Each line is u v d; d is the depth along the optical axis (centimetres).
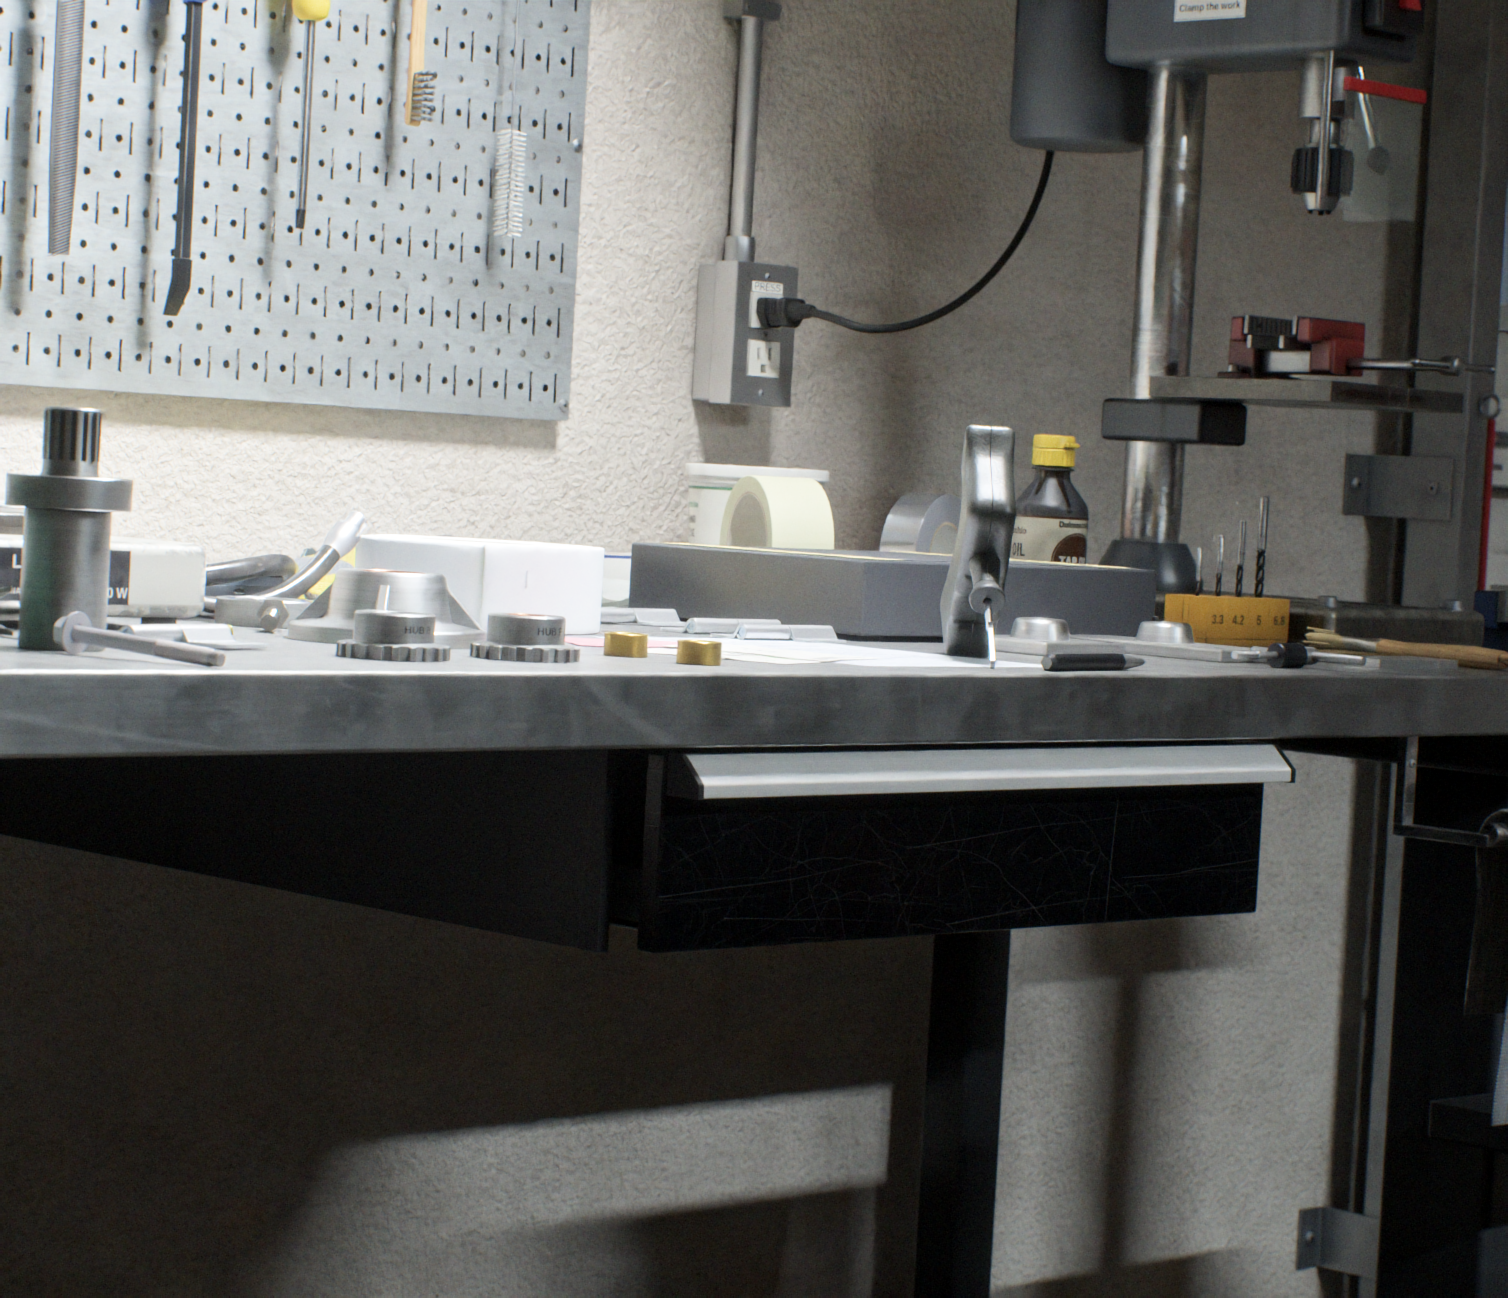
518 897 202.4
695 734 194.1
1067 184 330.8
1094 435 335.6
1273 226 351.7
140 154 259.5
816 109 308.2
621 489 295.8
